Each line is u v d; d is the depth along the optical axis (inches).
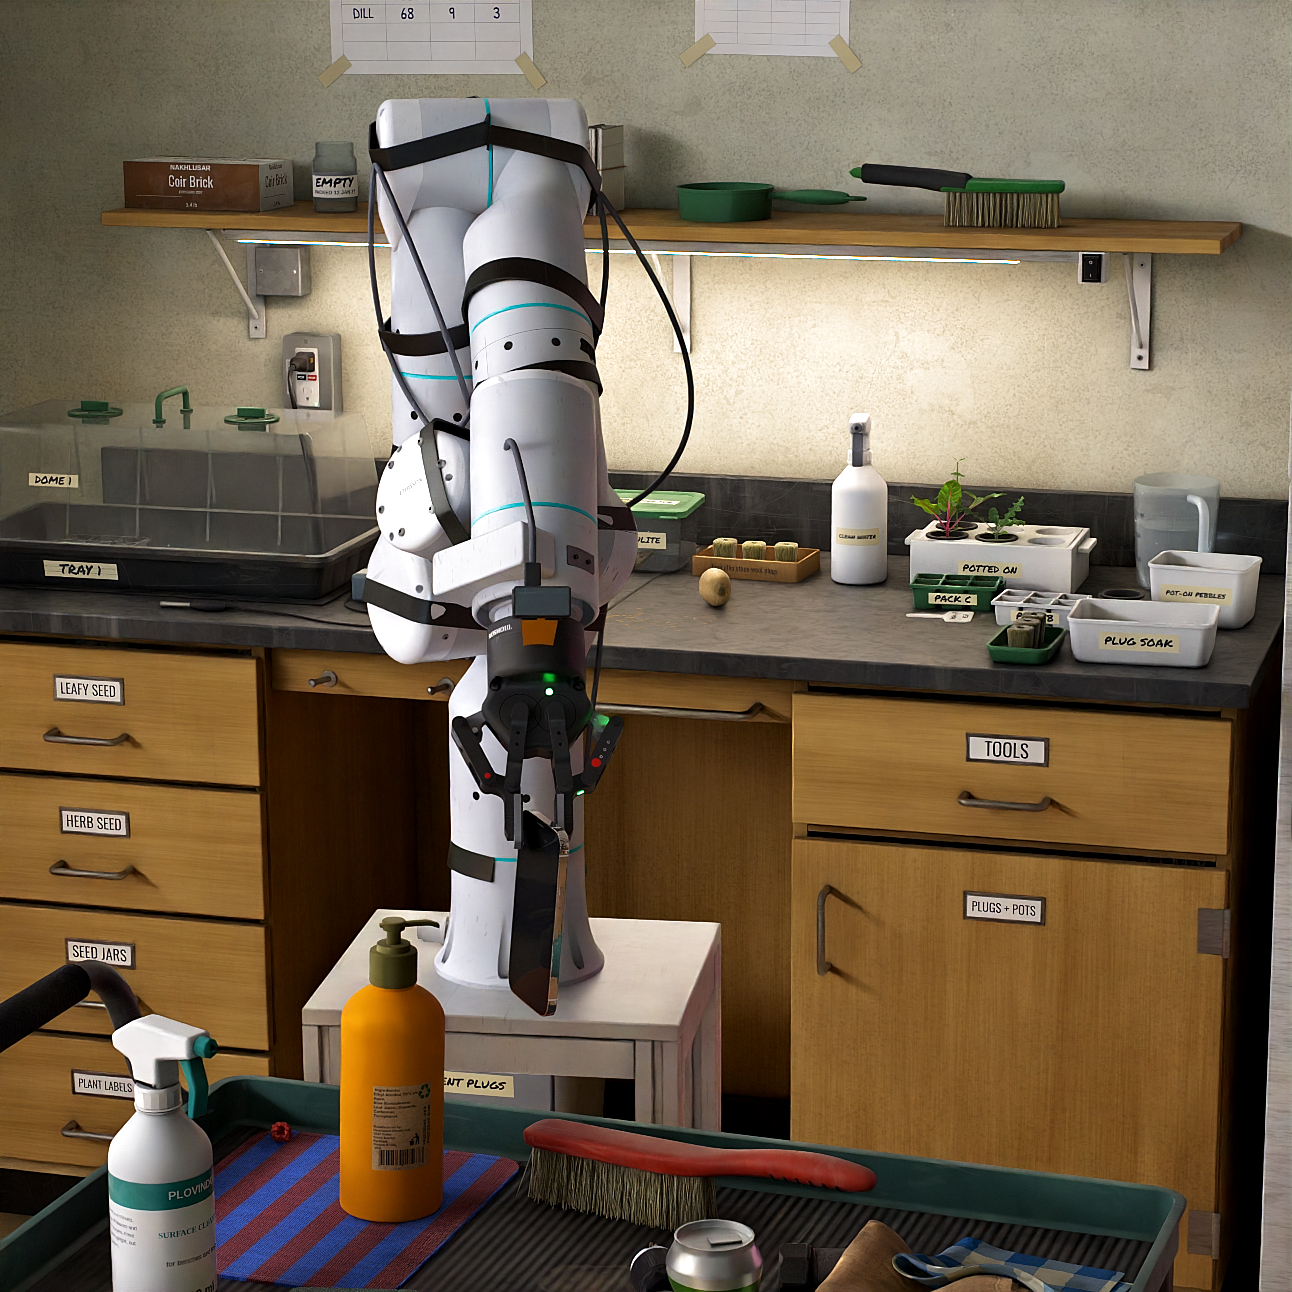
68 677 171.25
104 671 170.66
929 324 179.73
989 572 171.95
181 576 172.42
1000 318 178.57
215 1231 94.46
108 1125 176.42
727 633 163.48
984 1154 162.84
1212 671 155.17
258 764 169.36
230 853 170.89
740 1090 189.92
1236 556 166.24
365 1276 97.19
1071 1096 160.93
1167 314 176.03
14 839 174.28
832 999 163.32
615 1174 101.19
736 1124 189.80
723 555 177.71
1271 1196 159.31
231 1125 109.31
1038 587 171.41
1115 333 177.01
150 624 167.63
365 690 168.56
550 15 181.93
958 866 160.01
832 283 180.74
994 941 160.32
